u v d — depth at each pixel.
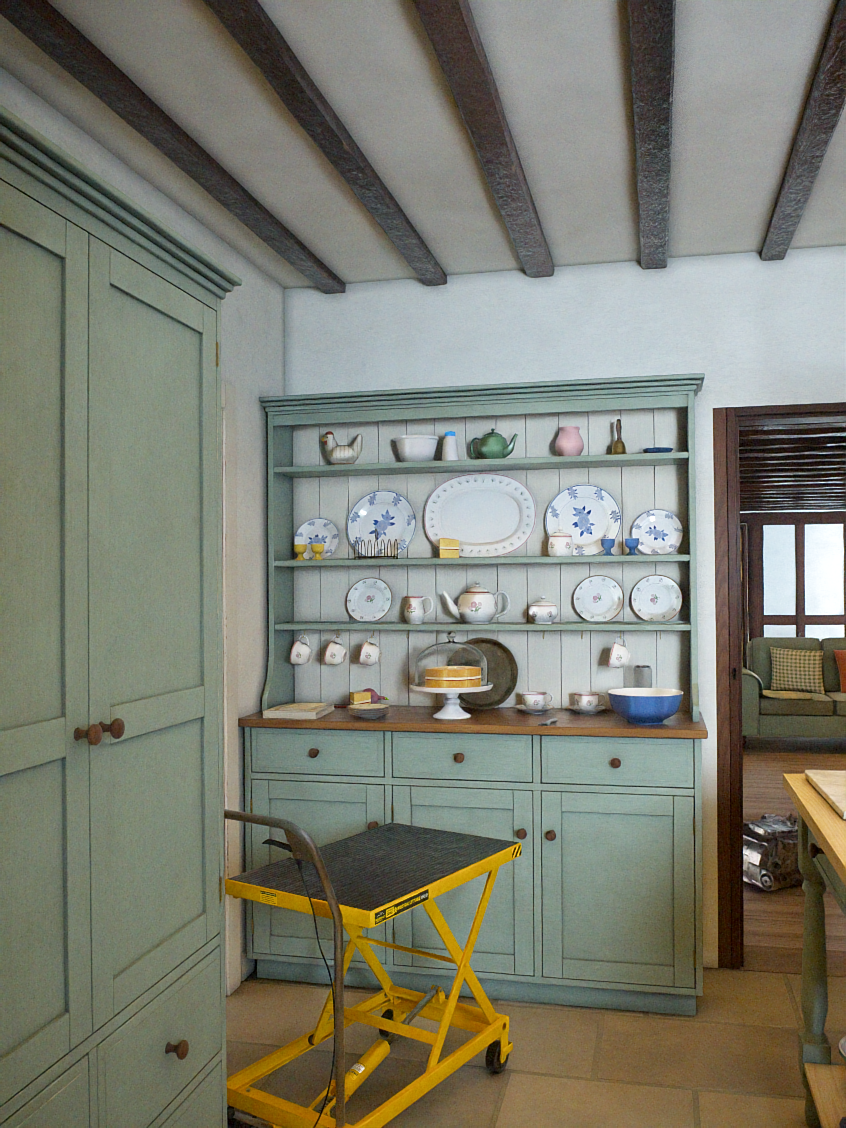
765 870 4.214
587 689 3.564
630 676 3.530
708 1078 2.688
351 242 3.356
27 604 1.445
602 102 2.379
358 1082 2.494
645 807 3.091
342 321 3.823
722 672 3.481
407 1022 2.700
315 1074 2.738
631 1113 2.515
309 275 3.604
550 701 3.494
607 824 3.125
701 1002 3.186
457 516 3.665
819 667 8.187
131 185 2.736
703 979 3.373
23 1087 1.402
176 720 1.877
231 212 2.979
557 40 2.102
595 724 3.179
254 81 2.266
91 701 1.593
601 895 3.126
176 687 1.895
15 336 1.423
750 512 9.849
